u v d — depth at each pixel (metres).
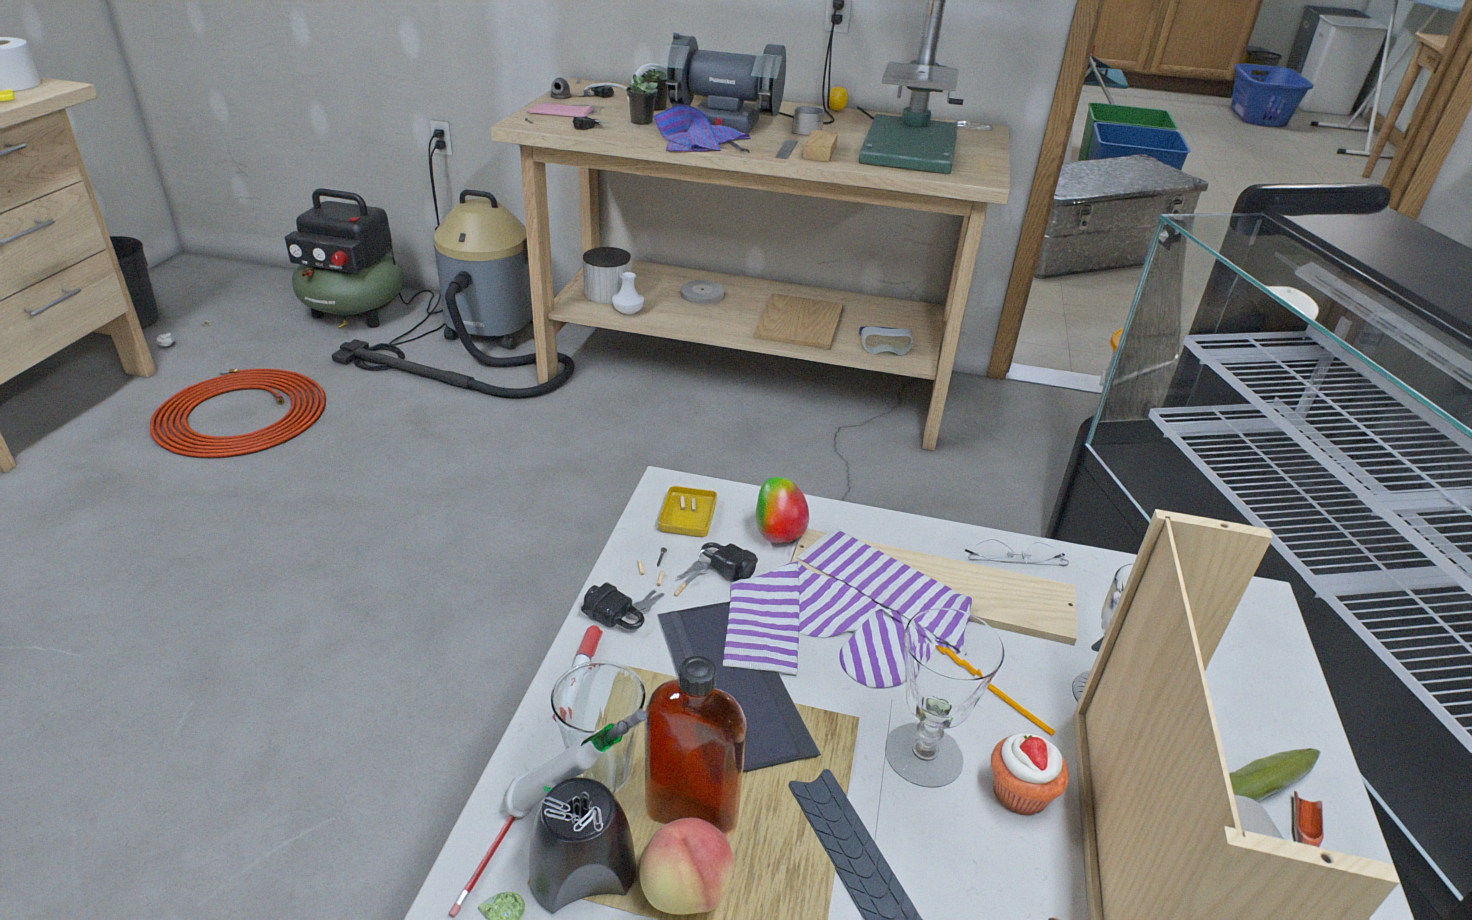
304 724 1.976
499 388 3.041
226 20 3.254
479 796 0.944
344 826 1.789
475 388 3.061
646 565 1.235
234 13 3.233
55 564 2.334
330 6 3.137
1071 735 1.038
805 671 1.097
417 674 2.099
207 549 2.403
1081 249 4.008
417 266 3.629
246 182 3.604
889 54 2.804
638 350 3.350
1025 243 3.006
